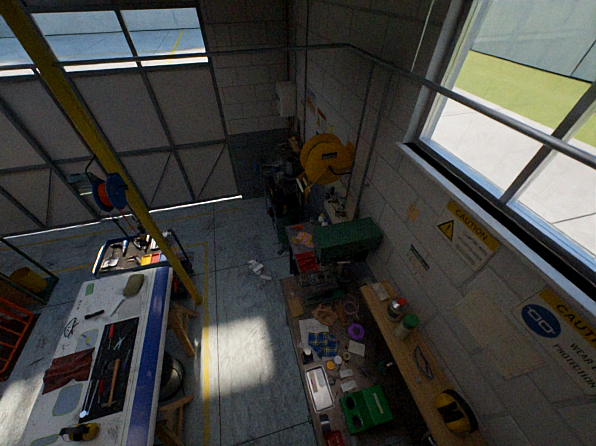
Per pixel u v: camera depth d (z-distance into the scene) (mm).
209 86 2953
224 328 2656
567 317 645
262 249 3423
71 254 3400
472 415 918
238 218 3871
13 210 3371
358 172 1669
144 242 1709
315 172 1688
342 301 1916
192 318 2739
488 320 882
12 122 2642
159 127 3140
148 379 1623
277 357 2447
